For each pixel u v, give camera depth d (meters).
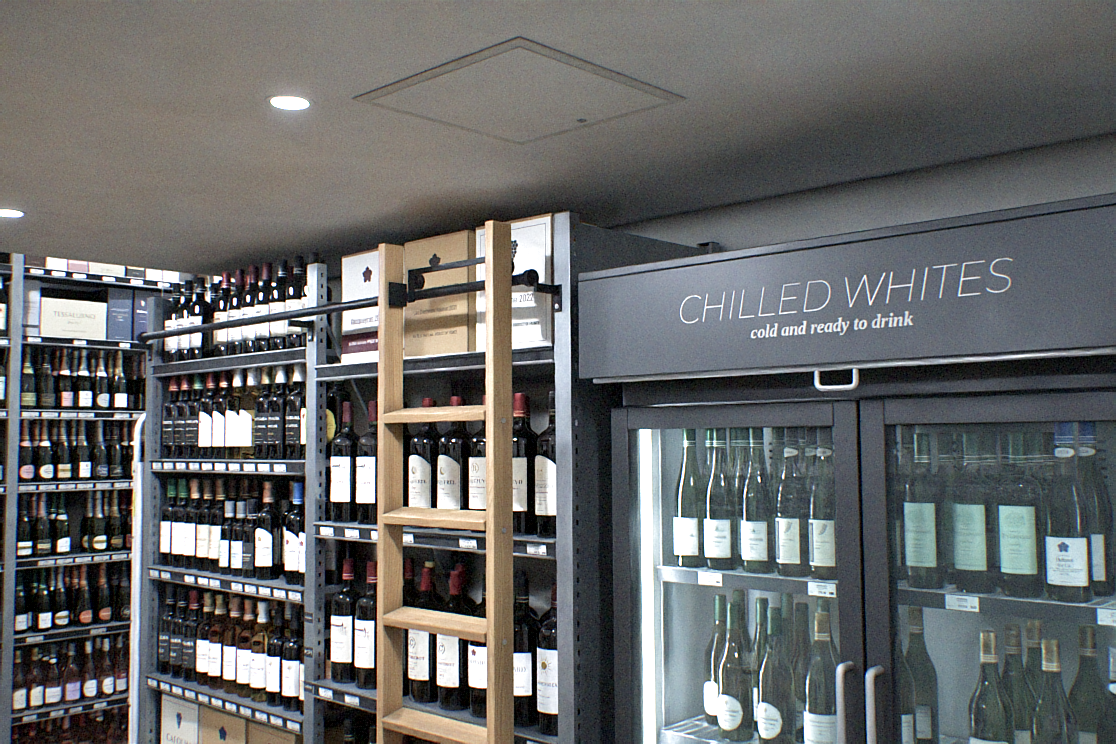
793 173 2.674
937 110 2.172
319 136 2.322
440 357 2.855
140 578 3.945
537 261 2.727
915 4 1.643
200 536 3.726
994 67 1.924
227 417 3.628
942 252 1.887
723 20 1.700
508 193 2.865
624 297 2.376
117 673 5.678
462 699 2.823
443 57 1.853
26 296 5.468
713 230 3.051
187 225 3.249
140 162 2.523
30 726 5.355
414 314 3.046
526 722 2.651
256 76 1.941
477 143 2.385
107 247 3.598
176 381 3.956
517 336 2.761
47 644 5.520
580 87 1.996
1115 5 1.652
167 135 2.306
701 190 2.847
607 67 1.908
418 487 2.943
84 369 5.627
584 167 2.600
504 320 2.525
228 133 2.294
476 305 2.865
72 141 2.345
